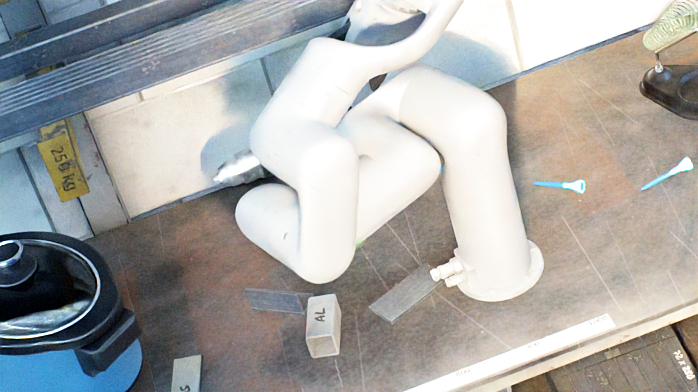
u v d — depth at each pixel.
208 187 2.964
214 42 2.402
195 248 2.750
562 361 2.435
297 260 2.168
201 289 2.672
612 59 2.861
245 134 2.926
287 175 2.133
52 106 2.391
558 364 2.436
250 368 2.517
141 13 2.509
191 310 2.641
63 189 2.339
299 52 2.867
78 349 2.420
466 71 2.974
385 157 2.306
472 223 2.435
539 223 2.604
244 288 2.651
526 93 2.848
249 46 2.420
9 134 2.397
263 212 2.216
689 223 2.527
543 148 2.732
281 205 2.207
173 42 2.396
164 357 2.577
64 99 2.390
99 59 2.391
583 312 2.443
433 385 2.404
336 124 2.184
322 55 2.156
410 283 2.562
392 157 2.305
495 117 2.341
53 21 2.720
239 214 2.253
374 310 2.538
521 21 2.947
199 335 2.595
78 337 2.403
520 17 2.943
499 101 2.849
